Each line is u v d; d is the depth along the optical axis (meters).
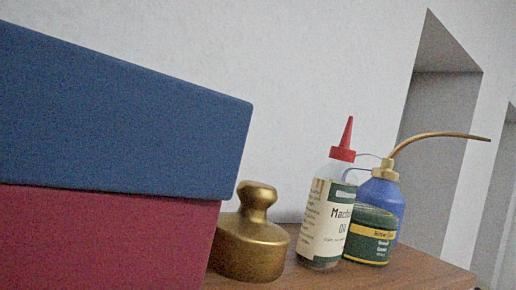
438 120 0.987
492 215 1.403
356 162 0.570
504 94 1.078
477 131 0.960
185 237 0.197
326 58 0.477
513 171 1.376
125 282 0.175
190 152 0.180
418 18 0.633
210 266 0.250
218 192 0.195
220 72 0.365
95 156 0.150
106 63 0.147
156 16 0.310
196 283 0.208
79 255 0.156
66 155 0.143
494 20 0.909
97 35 0.280
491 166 1.108
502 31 0.968
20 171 0.134
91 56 0.143
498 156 1.425
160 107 0.166
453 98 0.966
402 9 0.591
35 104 0.133
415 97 1.054
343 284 0.287
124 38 0.295
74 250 0.154
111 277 0.169
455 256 1.005
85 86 0.144
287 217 0.475
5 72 0.126
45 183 0.140
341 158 0.313
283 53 0.421
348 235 0.359
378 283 0.311
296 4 0.423
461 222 0.992
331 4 0.466
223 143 0.192
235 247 0.242
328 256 0.303
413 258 0.441
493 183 1.421
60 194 0.147
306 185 0.492
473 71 0.936
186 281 0.202
